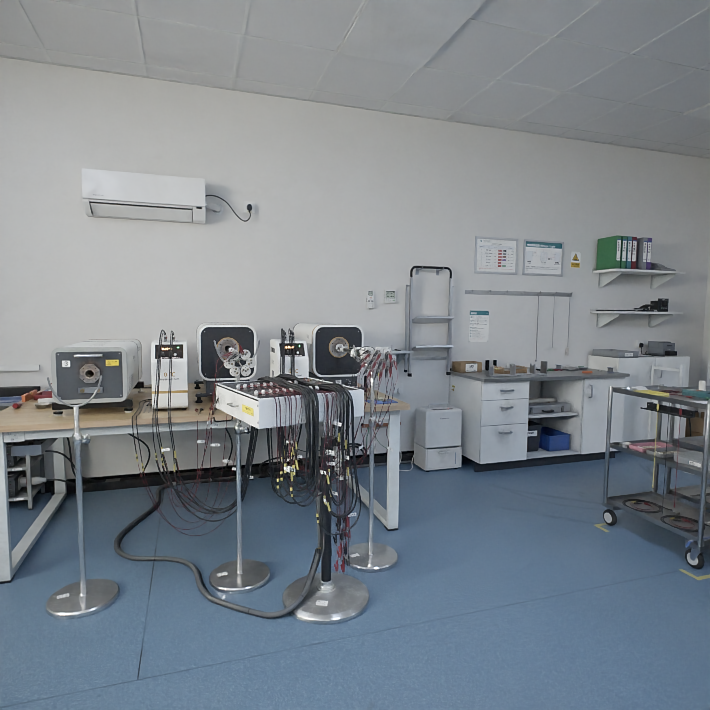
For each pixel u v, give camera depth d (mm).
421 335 4524
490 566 2656
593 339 5132
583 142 4893
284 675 1842
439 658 1941
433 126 4392
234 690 1767
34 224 3521
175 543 2889
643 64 3412
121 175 3478
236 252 3963
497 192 4644
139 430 2584
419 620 2181
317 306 4203
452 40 3134
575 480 4058
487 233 4647
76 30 3060
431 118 4367
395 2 2733
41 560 2678
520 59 3359
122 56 3366
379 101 4041
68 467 3717
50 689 1764
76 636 2053
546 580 2520
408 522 3209
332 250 4203
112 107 3610
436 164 4431
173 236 3809
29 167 3483
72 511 3339
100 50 3291
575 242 4962
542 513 3374
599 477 4139
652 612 2255
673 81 3645
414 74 3574
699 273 5509
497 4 2768
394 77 3630
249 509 3399
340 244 4220
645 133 4695
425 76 3611
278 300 4097
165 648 1985
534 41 3138
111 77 3592
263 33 3075
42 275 3562
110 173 3456
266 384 2169
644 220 5209
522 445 4286
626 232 5149
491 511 3401
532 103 4054
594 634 2095
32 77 3445
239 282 3989
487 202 4620
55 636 2052
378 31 3015
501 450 4224
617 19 2898
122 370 2610
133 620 2163
